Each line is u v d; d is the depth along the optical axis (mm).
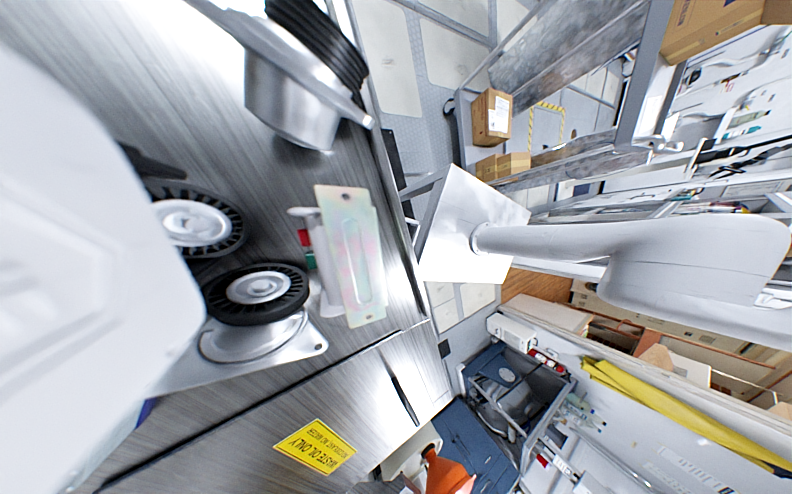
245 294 104
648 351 1331
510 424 1586
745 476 997
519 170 1007
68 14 75
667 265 168
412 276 214
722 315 140
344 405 214
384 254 191
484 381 2091
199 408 141
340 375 198
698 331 2574
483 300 1956
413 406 298
